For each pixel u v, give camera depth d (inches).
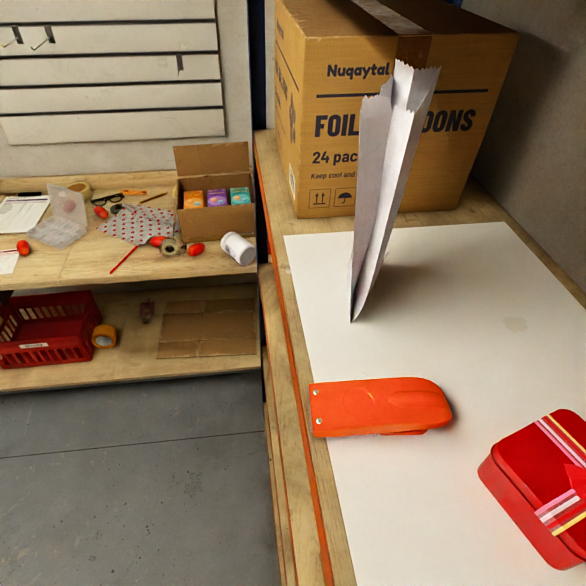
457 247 25.90
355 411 16.19
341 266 24.50
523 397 18.01
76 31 55.98
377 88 22.53
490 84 23.06
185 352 78.25
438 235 26.84
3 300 60.96
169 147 69.62
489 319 21.40
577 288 23.20
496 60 22.19
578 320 21.37
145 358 77.54
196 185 64.66
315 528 29.72
